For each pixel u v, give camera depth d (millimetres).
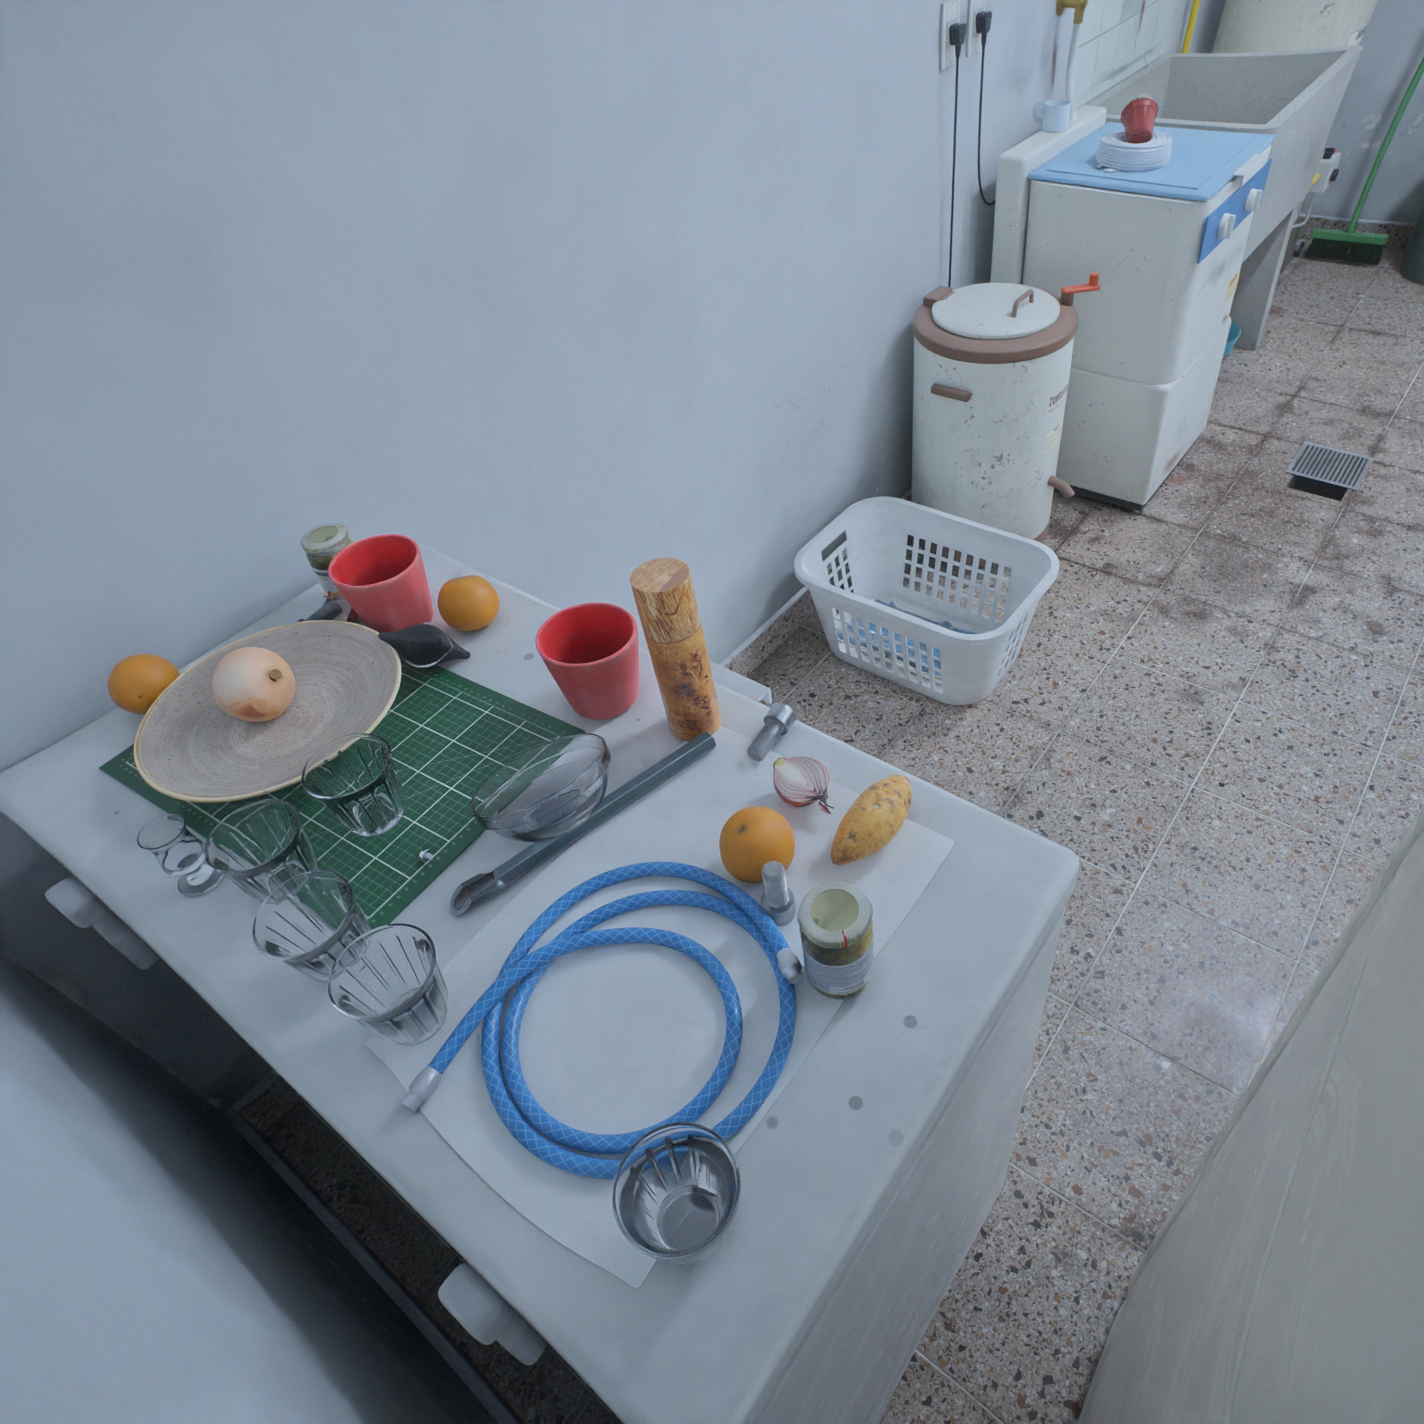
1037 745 2115
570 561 1721
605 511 1747
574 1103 743
